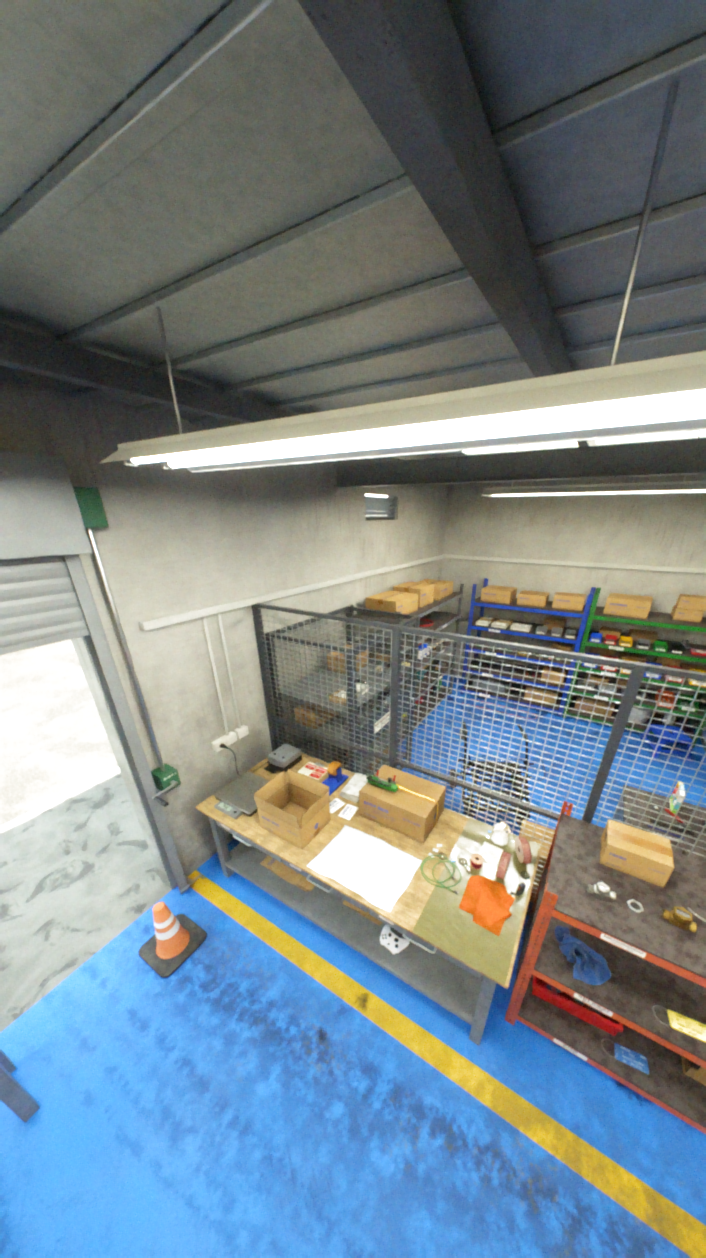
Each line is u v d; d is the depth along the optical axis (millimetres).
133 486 1749
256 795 2064
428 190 435
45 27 369
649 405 462
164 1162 1444
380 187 547
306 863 1926
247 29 356
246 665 2593
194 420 1866
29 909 2366
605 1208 1349
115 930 2247
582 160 507
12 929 2252
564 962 1633
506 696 4940
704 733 4280
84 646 1735
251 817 2218
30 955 2119
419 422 537
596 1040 1698
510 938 1586
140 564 1855
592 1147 1479
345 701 2648
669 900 1463
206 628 2232
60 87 421
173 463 1050
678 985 1554
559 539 4370
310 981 2003
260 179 537
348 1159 1451
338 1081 1650
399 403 591
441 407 548
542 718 4590
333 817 2218
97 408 1569
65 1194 1375
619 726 1607
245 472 2238
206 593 2202
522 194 561
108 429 1618
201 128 466
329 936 2217
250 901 2417
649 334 984
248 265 695
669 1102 1519
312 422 671
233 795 2333
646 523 3918
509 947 1553
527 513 4436
